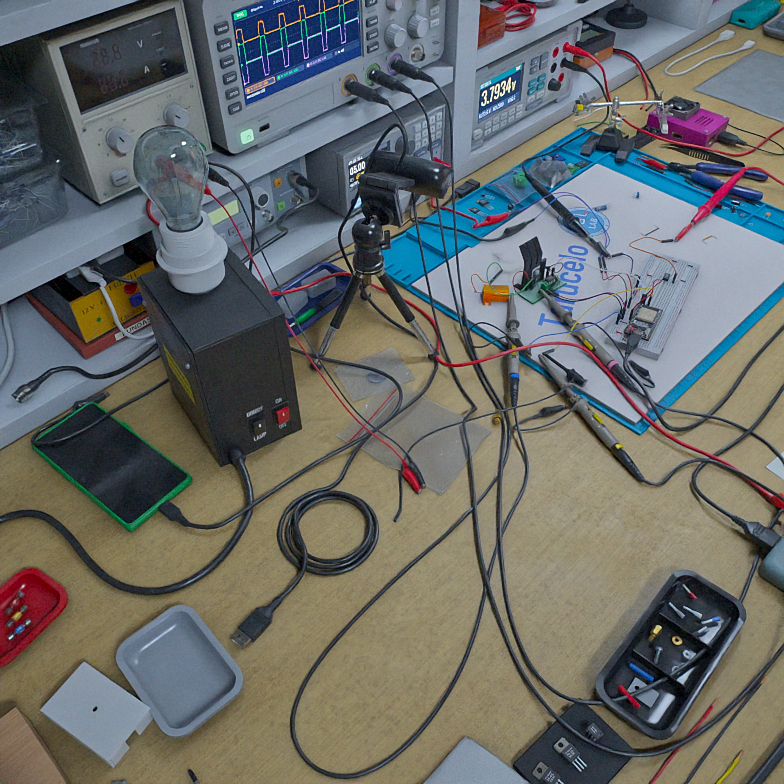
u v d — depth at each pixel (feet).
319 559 2.116
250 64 2.430
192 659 1.945
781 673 1.899
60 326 2.631
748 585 2.051
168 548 2.173
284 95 2.577
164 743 1.814
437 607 2.036
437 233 3.105
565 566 2.111
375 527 2.194
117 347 2.631
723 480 2.296
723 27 4.468
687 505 2.238
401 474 2.315
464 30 2.950
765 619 1.995
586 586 2.069
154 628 1.968
